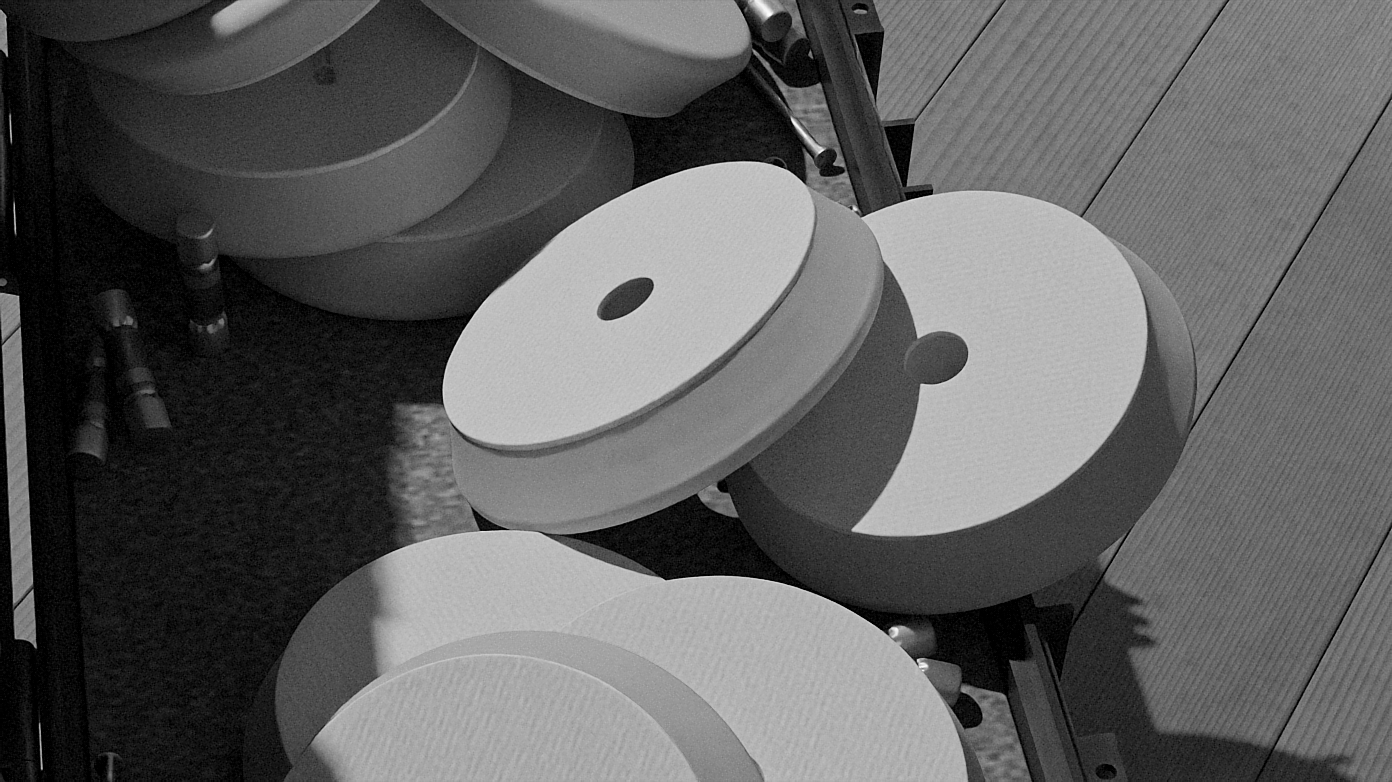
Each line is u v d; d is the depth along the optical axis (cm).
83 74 118.1
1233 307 137.6
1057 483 104.5
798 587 109.6
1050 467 104.9
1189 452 132.0
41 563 107.8
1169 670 124.4
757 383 104.3
